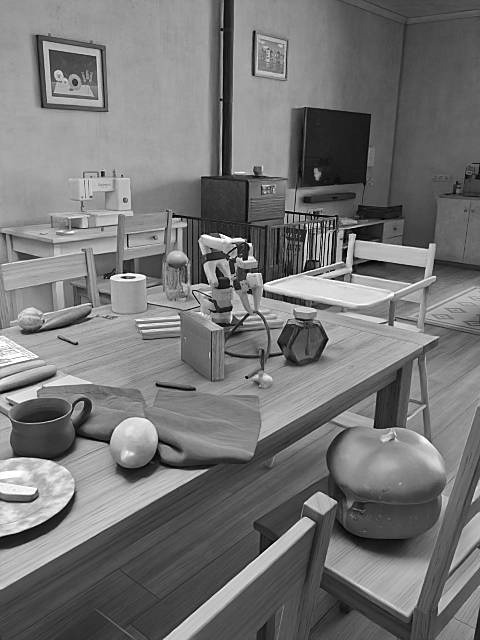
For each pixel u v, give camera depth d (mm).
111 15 3697
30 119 3432
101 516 798
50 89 3475
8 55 3257
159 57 4051
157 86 4090
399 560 1153
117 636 962
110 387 1169
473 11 6029
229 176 4484
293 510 1303
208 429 1026
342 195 6089
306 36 5242
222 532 1945
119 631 972
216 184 4329
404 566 1137
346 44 5746
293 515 1286
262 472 2305
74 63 3559
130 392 1177
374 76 6271
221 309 1514
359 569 1126
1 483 831
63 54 3492
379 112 6511
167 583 1715
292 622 665
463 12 6091
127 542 901
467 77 6237
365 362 1388
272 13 4837
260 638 1341
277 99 5116
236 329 1589
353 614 1616
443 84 6411
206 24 4315
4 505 805
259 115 4978
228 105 4531
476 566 1171
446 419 2790
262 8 4733
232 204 4270
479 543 1223
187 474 903
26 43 3320
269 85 4996
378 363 1383
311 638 1534
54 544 741
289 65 5144
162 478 891
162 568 1775
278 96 5118
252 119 4920
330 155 5744
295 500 1340
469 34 6133
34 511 791
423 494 1116
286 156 5384
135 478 889
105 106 3775
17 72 3316
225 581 1727
